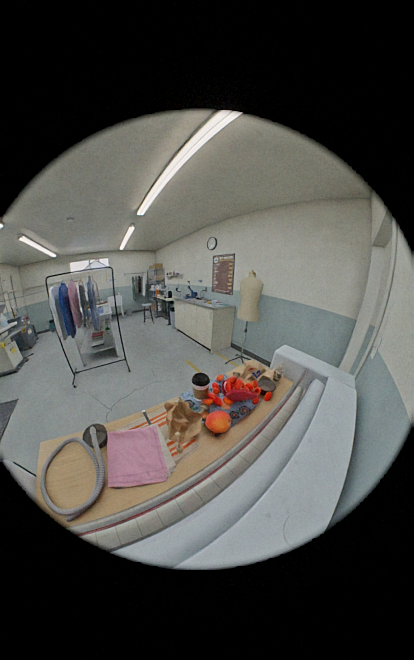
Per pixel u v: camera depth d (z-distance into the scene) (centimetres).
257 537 8.1
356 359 109.9
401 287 20.2
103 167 60.9
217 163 75.6
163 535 9.6
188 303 294.6
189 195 139.1
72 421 110.0
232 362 245.0
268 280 194.9
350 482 12.9
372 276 71.4
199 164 78.2
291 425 29.6
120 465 25.3
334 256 106.8
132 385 181.7
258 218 168.6
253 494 16.3
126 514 11.4
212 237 257.4
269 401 49.7
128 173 79.7
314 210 101.4
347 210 70.5
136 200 138.0
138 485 22.2
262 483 18.0
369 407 25.4
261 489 17.0
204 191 128.7
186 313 310.6
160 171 85.8
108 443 29.9
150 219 213.5
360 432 23.0
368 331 93.9
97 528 7.7
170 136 43.0
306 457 19.2
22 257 182.0
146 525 12.9
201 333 280.3
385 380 22.1
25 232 101.3
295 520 8.9
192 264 343.0
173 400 51.2
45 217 97.0
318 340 151.6
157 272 548.2
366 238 67.9
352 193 52.2
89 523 10.4
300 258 143.6
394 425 10.7
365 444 17.3
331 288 122.4
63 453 23.4
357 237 75.8
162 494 21.1
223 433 38.4
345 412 26.8
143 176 89.7
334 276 115.0
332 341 135.1
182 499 19.3
